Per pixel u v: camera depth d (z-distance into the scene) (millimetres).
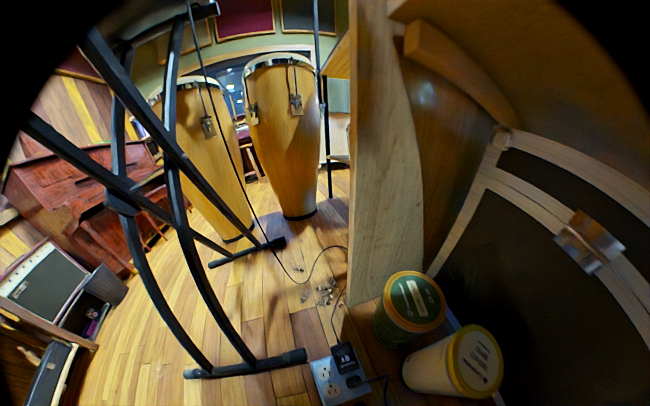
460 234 191
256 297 426
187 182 310
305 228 669
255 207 928
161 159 873
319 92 385
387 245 252
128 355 201
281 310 398
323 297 426
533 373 77
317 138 441
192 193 354
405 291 247
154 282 156
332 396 218
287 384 271
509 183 86
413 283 257
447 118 92
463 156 139
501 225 118
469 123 94
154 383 186
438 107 81
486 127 96
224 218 520
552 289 64
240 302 413
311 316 387
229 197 473
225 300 417
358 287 329
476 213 150
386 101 77
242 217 599
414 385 210
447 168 154
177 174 122
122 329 260
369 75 56
